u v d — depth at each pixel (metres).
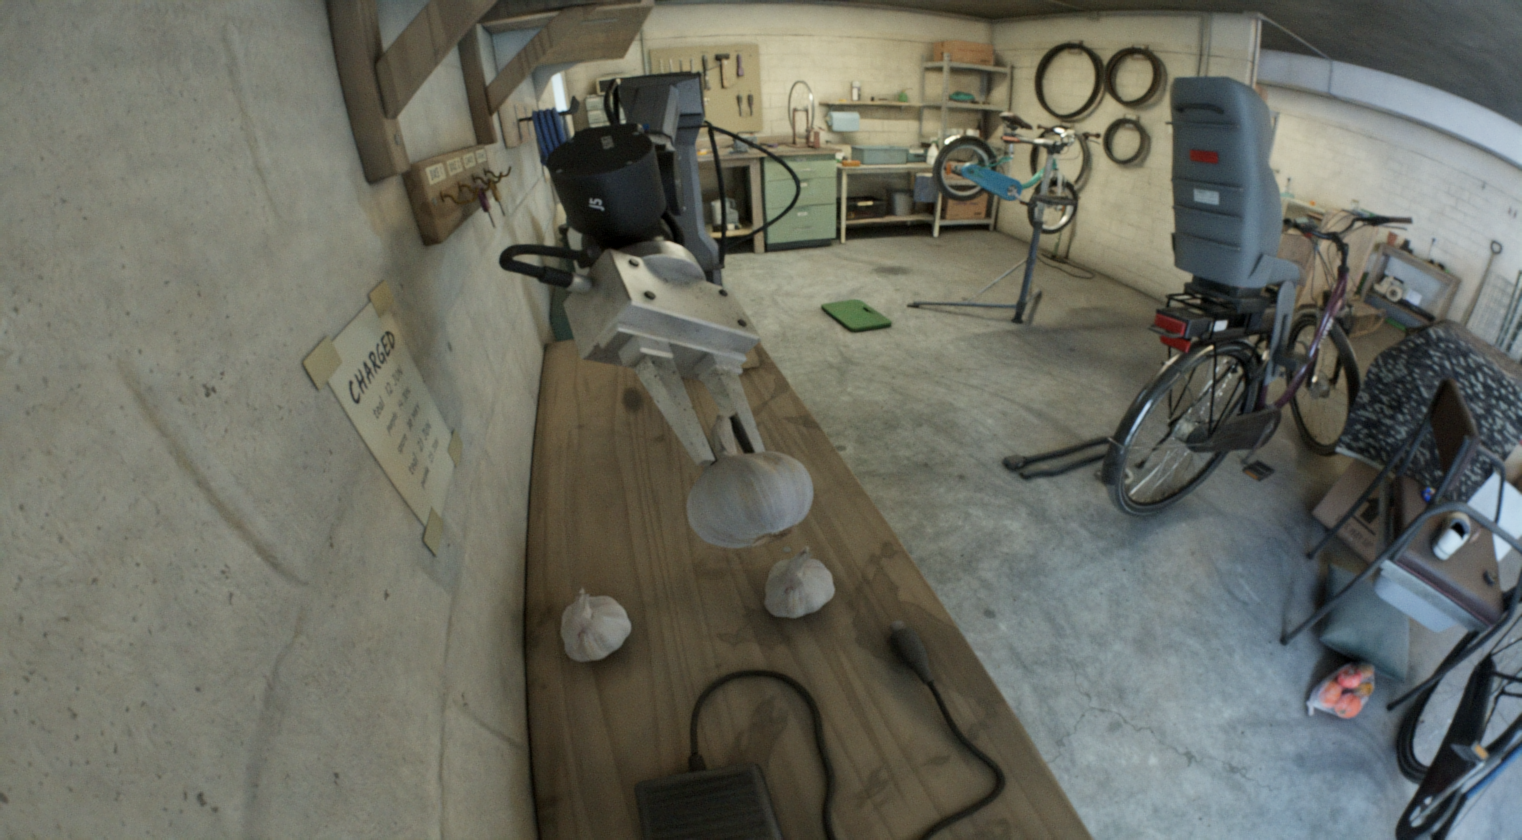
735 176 4.039
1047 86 3.352
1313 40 1.530
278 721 0.119
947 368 2.396
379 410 0.262
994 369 2.377
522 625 0.409
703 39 3.282
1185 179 0.957
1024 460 1.771
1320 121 3.135
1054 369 2.363
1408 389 0.988
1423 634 0.883
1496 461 0.640
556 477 0.577
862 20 3.394
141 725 0.066
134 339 0.098
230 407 0.143
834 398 2.216
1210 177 0.887
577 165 0.245
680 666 0.380
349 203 0.248
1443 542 0.656
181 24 0.084
